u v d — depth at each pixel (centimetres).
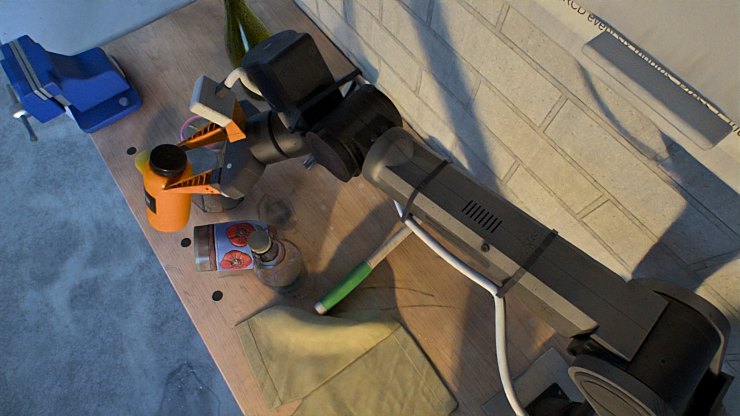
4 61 69.0
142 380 141.6
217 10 90.8
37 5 95.6
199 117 72.6
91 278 155.8
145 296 153.1
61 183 171.9
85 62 75.5
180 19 89.7
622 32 20.1
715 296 41.5
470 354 62.1
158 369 143.0
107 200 168.8
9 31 92.4
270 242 46.7
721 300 41.1
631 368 22.9
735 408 48.7
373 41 71.6
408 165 30.5
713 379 27.9
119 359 144.3
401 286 66.3
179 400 139.1
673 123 18.8
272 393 59.8
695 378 23.0
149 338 147.1
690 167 35.6
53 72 69.0
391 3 59.9
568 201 52.2
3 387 140.9
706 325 23.6
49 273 156.7
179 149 47.3
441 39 54.8
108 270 157.0
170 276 67.0
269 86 34.7
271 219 71.0
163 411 137.7
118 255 159.4
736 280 38.3
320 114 36.5
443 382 60.4
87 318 149.9
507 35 44.4
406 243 69.2
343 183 73.7
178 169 46.2
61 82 71.1
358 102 32.5
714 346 23.6
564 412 50.4
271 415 58.9
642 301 24.3
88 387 140.8
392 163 30.6
